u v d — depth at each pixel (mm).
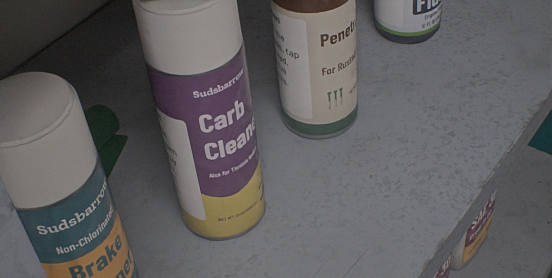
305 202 618
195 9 459
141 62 768
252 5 820
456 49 737
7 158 393
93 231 448
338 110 647
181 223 614
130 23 818
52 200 417
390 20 732
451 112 676
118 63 770
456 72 713
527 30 750
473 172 623
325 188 627
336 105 643
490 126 659
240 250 590
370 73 723
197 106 504
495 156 634
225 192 561
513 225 1148
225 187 558
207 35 471
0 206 207
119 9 840
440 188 615
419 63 727
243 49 507
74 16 827
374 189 621
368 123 676
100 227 452
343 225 598
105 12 839
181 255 592
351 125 671
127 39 798
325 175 637
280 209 615
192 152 533
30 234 433
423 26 731
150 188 645
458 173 624
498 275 1087
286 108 662
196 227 594
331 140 665
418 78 712
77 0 822
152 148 678
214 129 519
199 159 537
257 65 747
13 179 403
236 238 599
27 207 418
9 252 216
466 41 745
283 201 621
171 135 532
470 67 717
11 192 411
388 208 605
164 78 494
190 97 498
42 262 451
